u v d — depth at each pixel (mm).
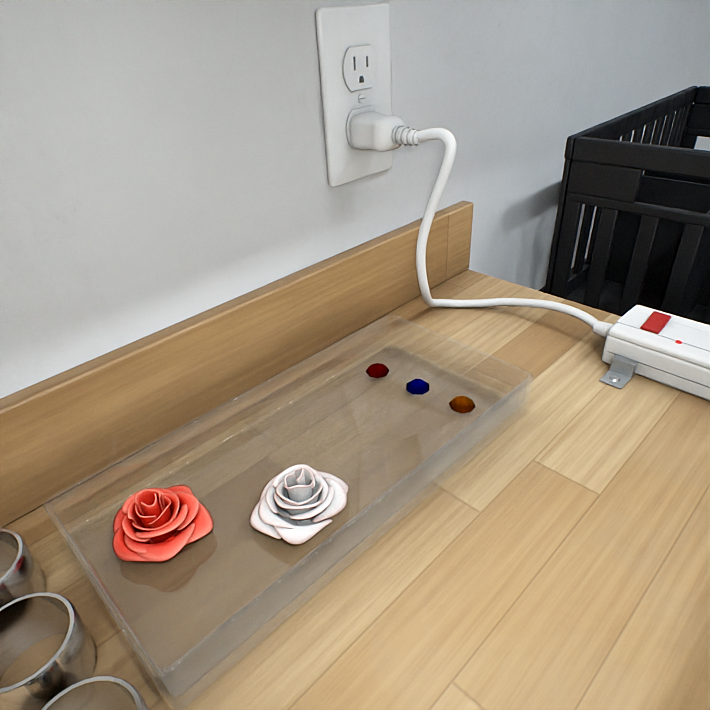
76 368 315
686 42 806
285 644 245
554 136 627
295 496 286
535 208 657
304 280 406
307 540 291
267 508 289
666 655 233
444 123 480
